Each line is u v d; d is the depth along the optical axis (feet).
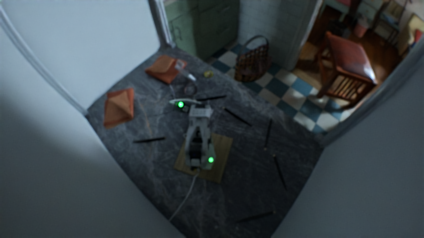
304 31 4.390
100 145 2.001
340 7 6.600
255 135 2.208
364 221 0.619
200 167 1.845
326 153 1.891
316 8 3.747
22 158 0.485
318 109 5.157
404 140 0.648
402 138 0.674
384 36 7.454
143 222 1.171
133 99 2.519
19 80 0.861
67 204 0.584
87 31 1.808
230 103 2.441
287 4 4.170
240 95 2.503
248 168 2.012
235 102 2.448
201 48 5.210
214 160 2.035
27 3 0.965
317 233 0.945
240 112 2.370
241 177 1.965
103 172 1.351
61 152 0.901
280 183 1.912
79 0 1.472
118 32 2.193
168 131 2.259
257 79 5.710
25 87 0.920
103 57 2.237
